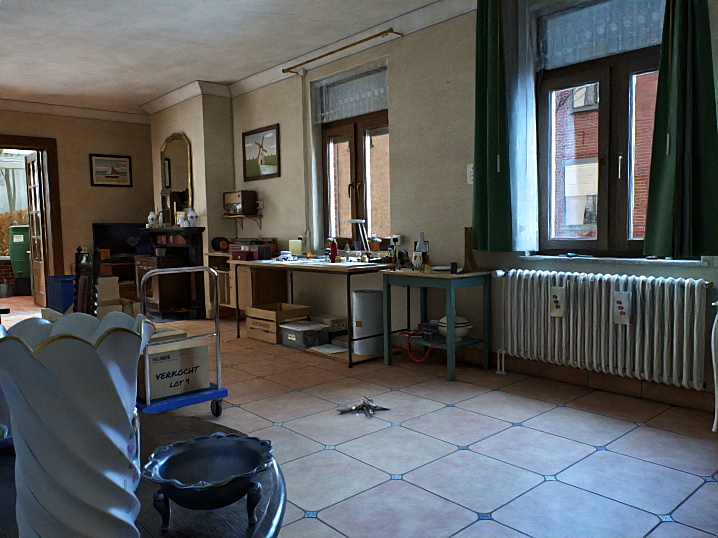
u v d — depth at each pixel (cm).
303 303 590.5
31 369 42.1
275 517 64.6
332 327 508.6
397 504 216.7
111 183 798.1
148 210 835.0
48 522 44.0
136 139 819.0
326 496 224.3
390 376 399.3
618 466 246.0
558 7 366.4
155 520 63.3
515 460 254.5
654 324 324.5
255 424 307.9
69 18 440.2
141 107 756.9
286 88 587.5
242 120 656.3
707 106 282.7
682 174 297.4
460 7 413.9
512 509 211.2
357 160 533.0
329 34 489.5
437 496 222.4
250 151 646.5
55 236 753.1
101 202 791.1
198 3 416.1
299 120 574.5
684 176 295.7
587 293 343.9
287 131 591.3
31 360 41.7
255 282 582.4
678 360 312.1
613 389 350.7
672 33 295.4
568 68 373.0
